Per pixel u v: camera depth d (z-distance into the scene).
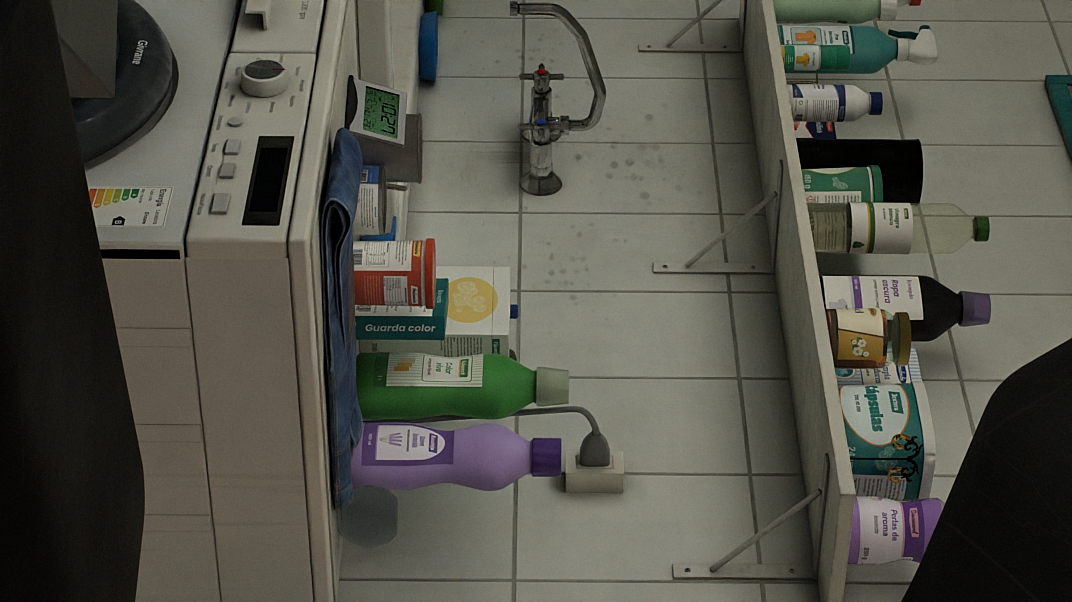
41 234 0.153
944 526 0.109
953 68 3.771
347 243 2.426
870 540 2.654
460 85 3.717
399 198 3.268
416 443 2.663
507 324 2.862
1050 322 3.194
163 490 2.442
